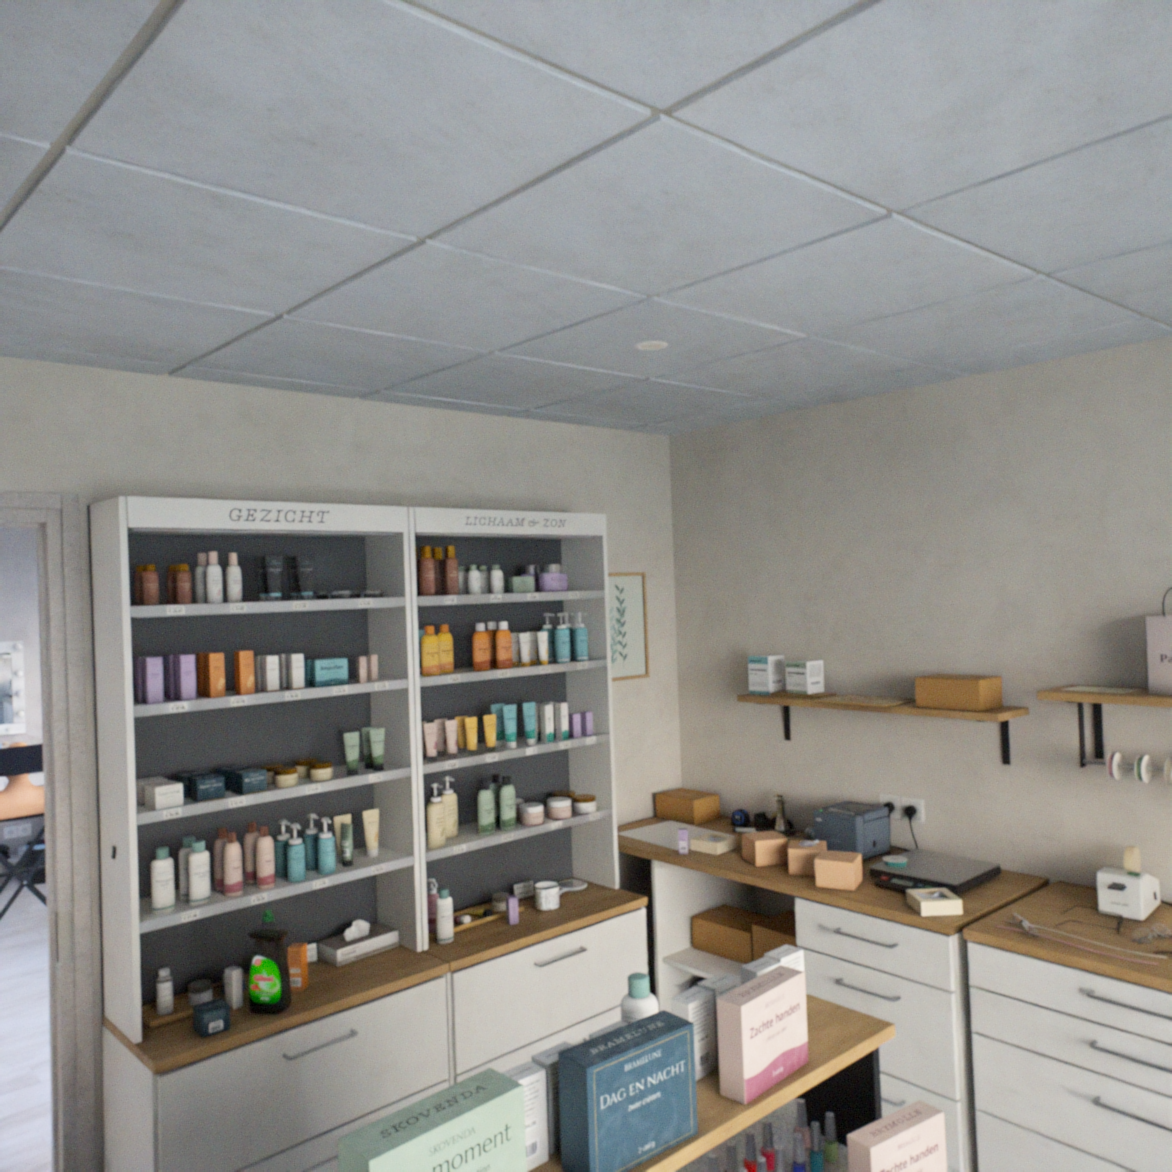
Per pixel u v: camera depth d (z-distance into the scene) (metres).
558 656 3.625
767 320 2.547
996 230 1.961
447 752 3.431
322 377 3.018
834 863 3.146
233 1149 2.588
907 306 2.470
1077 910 2.887
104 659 2.696
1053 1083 2.597
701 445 4.246
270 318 2.376
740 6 1.176
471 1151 1.129
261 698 2.816
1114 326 2.760
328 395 3.285
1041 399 3.179
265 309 2.304
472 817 3.584
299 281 2.111
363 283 2.139
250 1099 2.620
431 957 3.089
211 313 2.322
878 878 3.174
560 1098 1.293
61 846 2.725
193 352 2.673
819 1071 1.540
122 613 2.576
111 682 2.656
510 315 2.418
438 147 1.509
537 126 1.452
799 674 3.717
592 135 1.486
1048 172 1.694
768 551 3.994
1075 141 1.577
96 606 2.737
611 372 3.096
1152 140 1.590
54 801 2.729
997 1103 2.710
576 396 3.442
